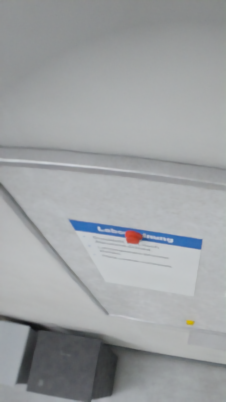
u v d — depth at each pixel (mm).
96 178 393
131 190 409
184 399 2124
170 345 1728
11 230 623
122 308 1033
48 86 280
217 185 364
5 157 369
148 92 278
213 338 1147
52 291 1045
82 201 451
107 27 218
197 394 2135
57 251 651
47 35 227
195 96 275
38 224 542
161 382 2152
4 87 282
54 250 647
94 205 457
